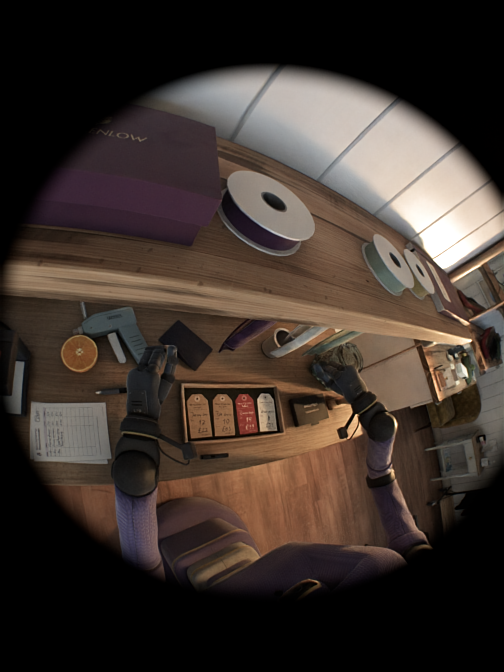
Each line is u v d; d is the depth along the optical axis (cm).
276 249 18.3
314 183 30.6
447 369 144.4
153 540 29.7
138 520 28.1
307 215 19.9
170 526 86.9
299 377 67.8
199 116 20.8
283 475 146.0
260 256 17.4
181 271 13.3
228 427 50.9
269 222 16.3
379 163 29.5
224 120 21.9
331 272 21.6
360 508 163.4
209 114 20.8
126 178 8.9
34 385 33.4
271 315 18.4
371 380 165.8
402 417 240.2
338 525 147.3
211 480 122.8
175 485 111.8
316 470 159.8
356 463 181.0
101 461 35.3
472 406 219.6
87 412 37.4
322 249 22.7
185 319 56.9
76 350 38.2
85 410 37.4
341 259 23.9
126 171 9.0
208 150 13.2
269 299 16.3
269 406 58.4
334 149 27.3
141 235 12.5
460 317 41.8
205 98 18.9
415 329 28.7
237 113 21.3
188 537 80.5
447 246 50.5
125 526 27.6
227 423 51.2
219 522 91.5
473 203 36.7
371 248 27.1
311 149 27.1
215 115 21.1
